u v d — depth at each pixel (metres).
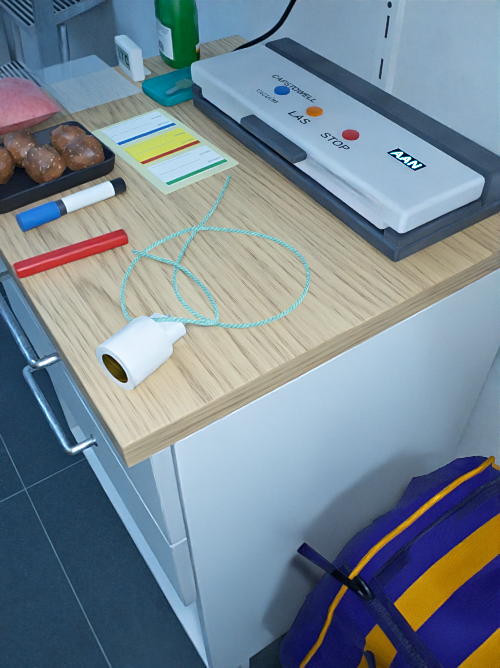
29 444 1.398
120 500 1.196
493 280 0.642
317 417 0.605
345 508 0.820
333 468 0.709
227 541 0.667
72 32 1.664
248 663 1.035
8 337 1.624
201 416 0.488
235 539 0.676
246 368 0.505
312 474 0.685
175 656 1.093
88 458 1.260
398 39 0.724
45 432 1.420
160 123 0.772
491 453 0.901
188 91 0.810
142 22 1.281
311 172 0.639
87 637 1.115
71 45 1.714
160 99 0.803
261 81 0.722
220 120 0.755
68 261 0.591
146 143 0.739
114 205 0.659
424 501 0.547
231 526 0.649
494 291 0.661
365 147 0.621
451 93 0.695
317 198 0.649
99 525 1.265
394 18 0.703
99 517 1.277
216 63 0.756
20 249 0.609
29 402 1.479
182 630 1.124
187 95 0.812
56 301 0.559
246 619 0.877
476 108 0.675
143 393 0.487
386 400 0.675
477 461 0.585
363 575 0.538
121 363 0.463
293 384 0.539
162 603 1.157
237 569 0.735
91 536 1.248
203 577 0.692
